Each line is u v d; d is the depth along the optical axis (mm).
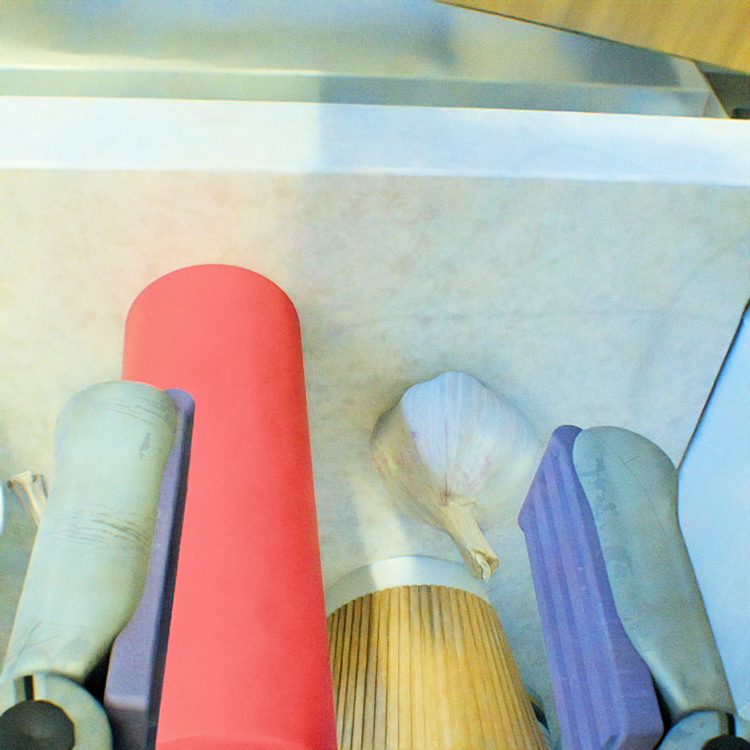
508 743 407
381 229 352
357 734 411
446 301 376
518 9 365
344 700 426
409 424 375
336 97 403
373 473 432
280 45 407
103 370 381
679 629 106
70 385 384
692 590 110
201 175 331
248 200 339
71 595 97
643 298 384
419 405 376
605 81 413
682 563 112
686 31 376
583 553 112
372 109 360
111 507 104
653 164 355
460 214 352
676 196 355
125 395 113
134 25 407
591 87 411
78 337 370
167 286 349
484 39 425
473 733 404
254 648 261
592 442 120
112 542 101
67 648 93
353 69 400
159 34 404
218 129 344
